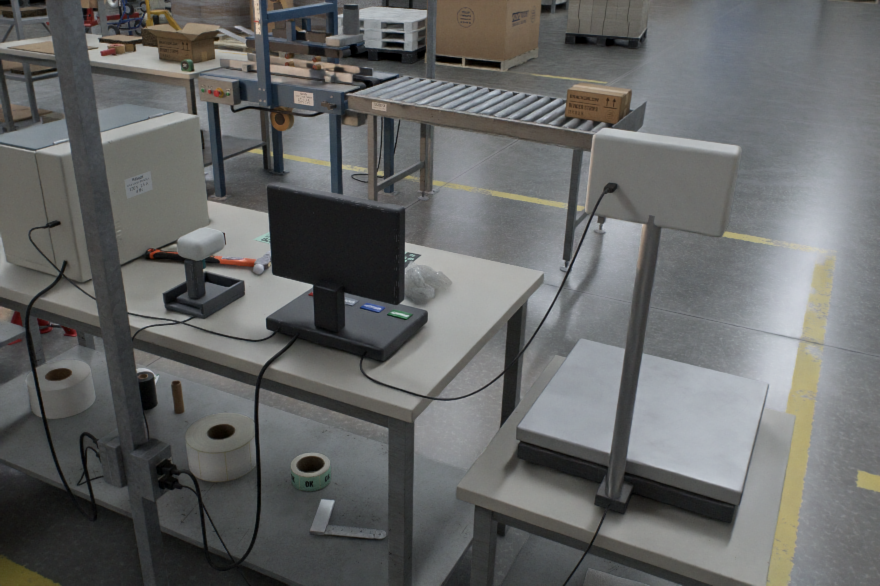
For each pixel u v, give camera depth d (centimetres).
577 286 416.8
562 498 165.2
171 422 265.1
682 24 1392.4
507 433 185.1
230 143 568.1
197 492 182.7
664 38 1234.1
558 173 593.1
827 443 298.7
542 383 204.9
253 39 491.8
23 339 352.3
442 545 217.5
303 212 171.0
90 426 261.9
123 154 204.8
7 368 330.5
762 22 1448.1
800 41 1243.8
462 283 209.7
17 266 211.9
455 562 212.0
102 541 243.6
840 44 1226.2
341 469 245.5
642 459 162.8
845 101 850.3
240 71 502.5
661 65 1018.2
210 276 201.9
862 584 236.1
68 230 196.5
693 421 175.4
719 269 441.5
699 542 154.8
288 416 269.9
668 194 132.5
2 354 340.4
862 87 922.5
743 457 164.3
